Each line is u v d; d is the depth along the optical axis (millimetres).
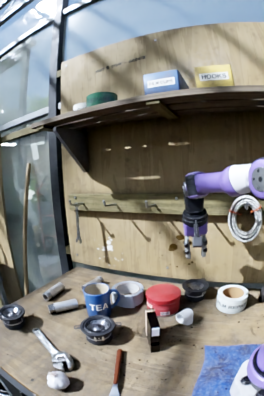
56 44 957
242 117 637
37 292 773
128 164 846
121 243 908
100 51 828
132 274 2461
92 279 897
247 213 654
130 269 906
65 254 1093
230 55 608
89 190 942
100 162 900
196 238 491
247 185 320
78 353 460
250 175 305
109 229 924
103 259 961
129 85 797
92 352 466
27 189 1145
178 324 565
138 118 770
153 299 614
